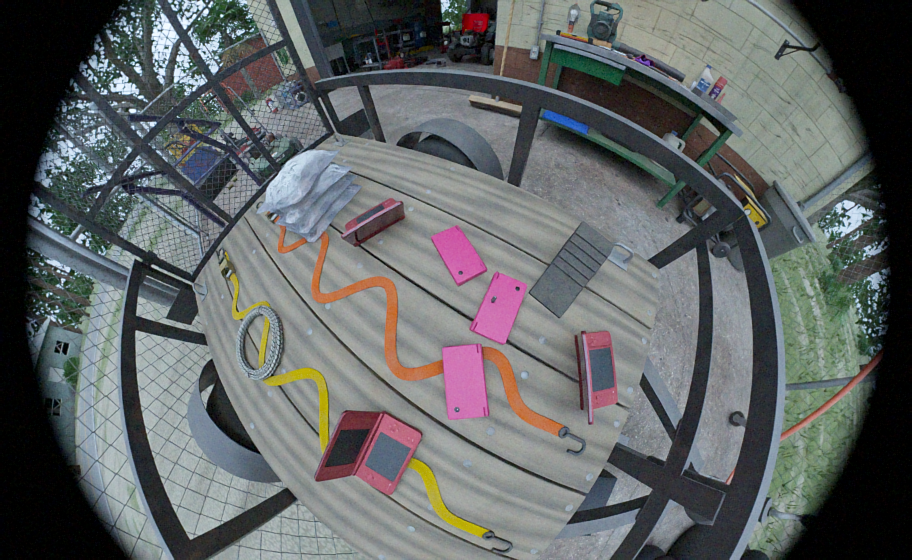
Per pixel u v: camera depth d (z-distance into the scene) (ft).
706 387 0.511
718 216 0.706
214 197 4.631
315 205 1.507
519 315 1.280
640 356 1.089
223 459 0.668
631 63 1.627
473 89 1.179
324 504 0.728
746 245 0.510
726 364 1.814
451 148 2.095
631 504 0.814
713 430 1.385
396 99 6.076
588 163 3.969
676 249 1.135
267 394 1.047
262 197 2.030
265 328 1.262
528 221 1.594
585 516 0.849
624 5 1.290
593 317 1.242
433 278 1.411
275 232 1.707
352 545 0.590
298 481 0.782
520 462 0.891
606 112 0.840
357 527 0.671
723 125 1.317
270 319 1.228
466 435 0.985
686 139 2.709
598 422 0.944
